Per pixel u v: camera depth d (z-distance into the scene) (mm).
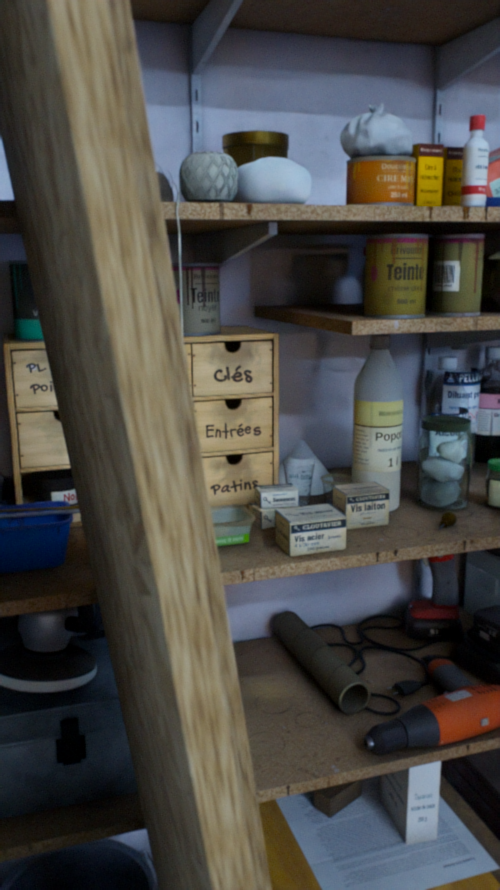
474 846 1302
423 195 1033
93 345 311
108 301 249
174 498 271
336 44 1347
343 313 1161
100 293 251
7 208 829
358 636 1553
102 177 240
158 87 1272
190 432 325
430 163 1026
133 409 260
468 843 1309
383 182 974
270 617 1560
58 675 1027
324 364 1474
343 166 1399
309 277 1426
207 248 1271
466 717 1188
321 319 1103
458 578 1685
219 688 294
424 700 1324
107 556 542
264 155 1122
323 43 1340
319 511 1094
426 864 1265
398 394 1202
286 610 1568
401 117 1413
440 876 1240
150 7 1169
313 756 1177
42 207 426
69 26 228
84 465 581
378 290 1039
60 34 228
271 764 1159
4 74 505
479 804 1608
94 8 229
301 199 957
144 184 297
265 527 1170
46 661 1054
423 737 1169
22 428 1132
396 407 1204
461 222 1024
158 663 333
